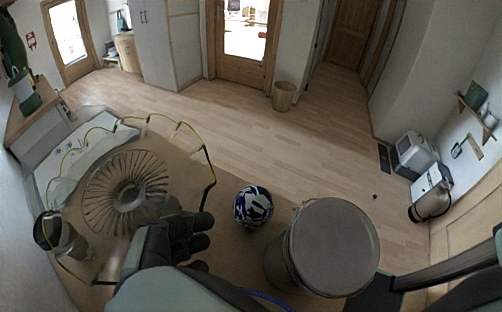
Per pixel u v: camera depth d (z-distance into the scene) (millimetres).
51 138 370
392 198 1192
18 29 917
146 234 56
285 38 1628
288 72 1872
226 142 1595
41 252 149
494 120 350
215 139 1615
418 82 1120
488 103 416
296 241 130
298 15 1401
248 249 245
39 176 270
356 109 2230
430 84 1039
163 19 1508
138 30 1770
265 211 217
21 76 214
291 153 1538
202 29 2001
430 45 837
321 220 145
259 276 214
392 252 854
